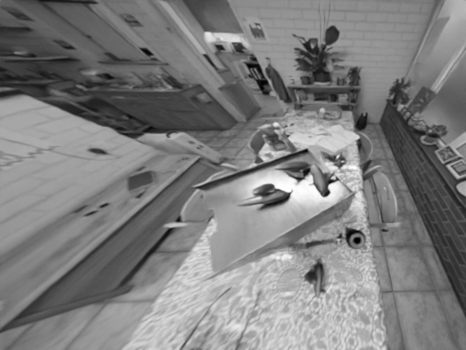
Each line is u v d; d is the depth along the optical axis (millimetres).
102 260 758
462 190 802
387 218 621
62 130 816
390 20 1294
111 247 788
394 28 1349
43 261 651
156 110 1828
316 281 381
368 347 341
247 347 337
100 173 945
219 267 213
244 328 338
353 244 354
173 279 421
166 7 2991
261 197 266
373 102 2154
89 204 867
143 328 352
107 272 774
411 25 1330
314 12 1238
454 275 881
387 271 955
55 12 1304
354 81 1594
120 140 1031
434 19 1248
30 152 731
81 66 1611
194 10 3270
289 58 1572
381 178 766
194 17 3373
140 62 1565
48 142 776
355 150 923
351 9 1224
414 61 1573
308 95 2014
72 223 780
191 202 605
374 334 354
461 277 830
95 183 926
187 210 582
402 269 965
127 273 846
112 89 1569
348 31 1363
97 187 933
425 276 939
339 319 374
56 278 620
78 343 707
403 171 1594
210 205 289
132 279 893
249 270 446
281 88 1798
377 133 2326
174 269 935
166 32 1367
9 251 676
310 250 492
